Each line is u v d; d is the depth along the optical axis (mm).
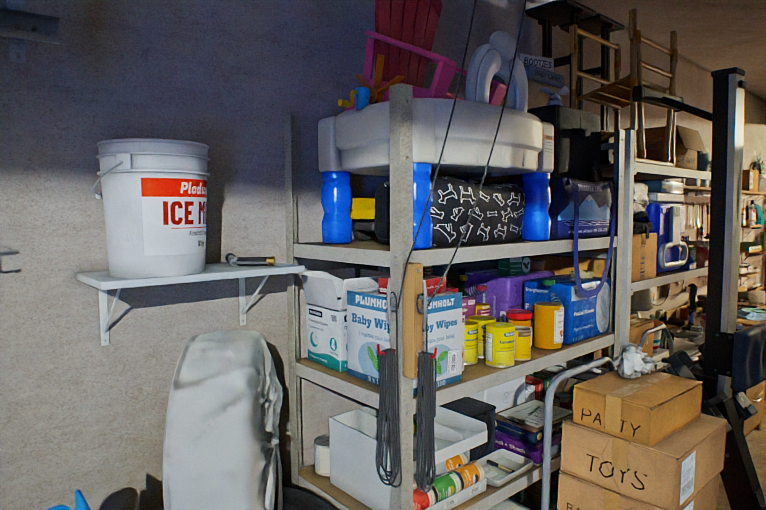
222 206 1875
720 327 2069
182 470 1233
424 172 1577
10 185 1462
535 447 2059
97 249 1619
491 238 1827
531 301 2294
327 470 1992
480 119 1650
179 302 1794
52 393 1556
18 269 1486
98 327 1632
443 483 1755
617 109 2942
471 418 1914
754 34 3775
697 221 4611
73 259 1577
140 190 1421
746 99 5597
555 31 3154
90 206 1600
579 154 2221
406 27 1953
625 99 2815
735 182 2010
